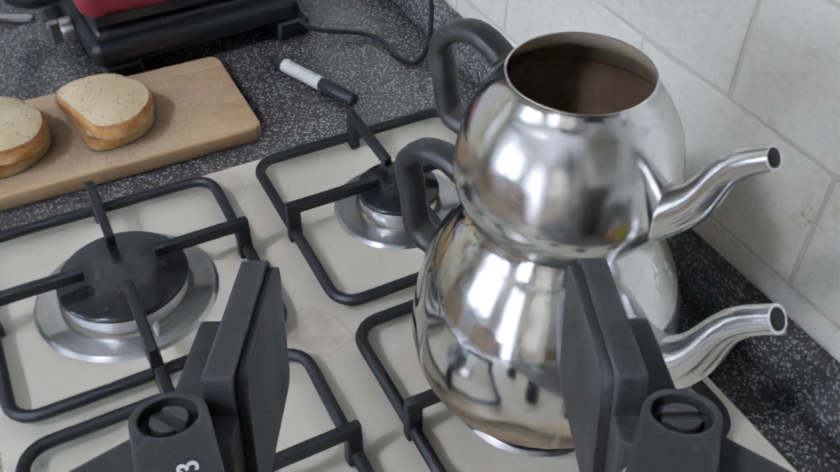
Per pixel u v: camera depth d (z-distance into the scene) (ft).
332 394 2.124
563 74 1.838
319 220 2.656
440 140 2.006
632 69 1.736
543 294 1.697
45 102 3.032
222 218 2.661
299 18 3.431
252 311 0.524
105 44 3.106
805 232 2.063
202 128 2.931
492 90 1.613
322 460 2.050
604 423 0.486
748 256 2.263
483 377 1.801
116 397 2.181
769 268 2.212
